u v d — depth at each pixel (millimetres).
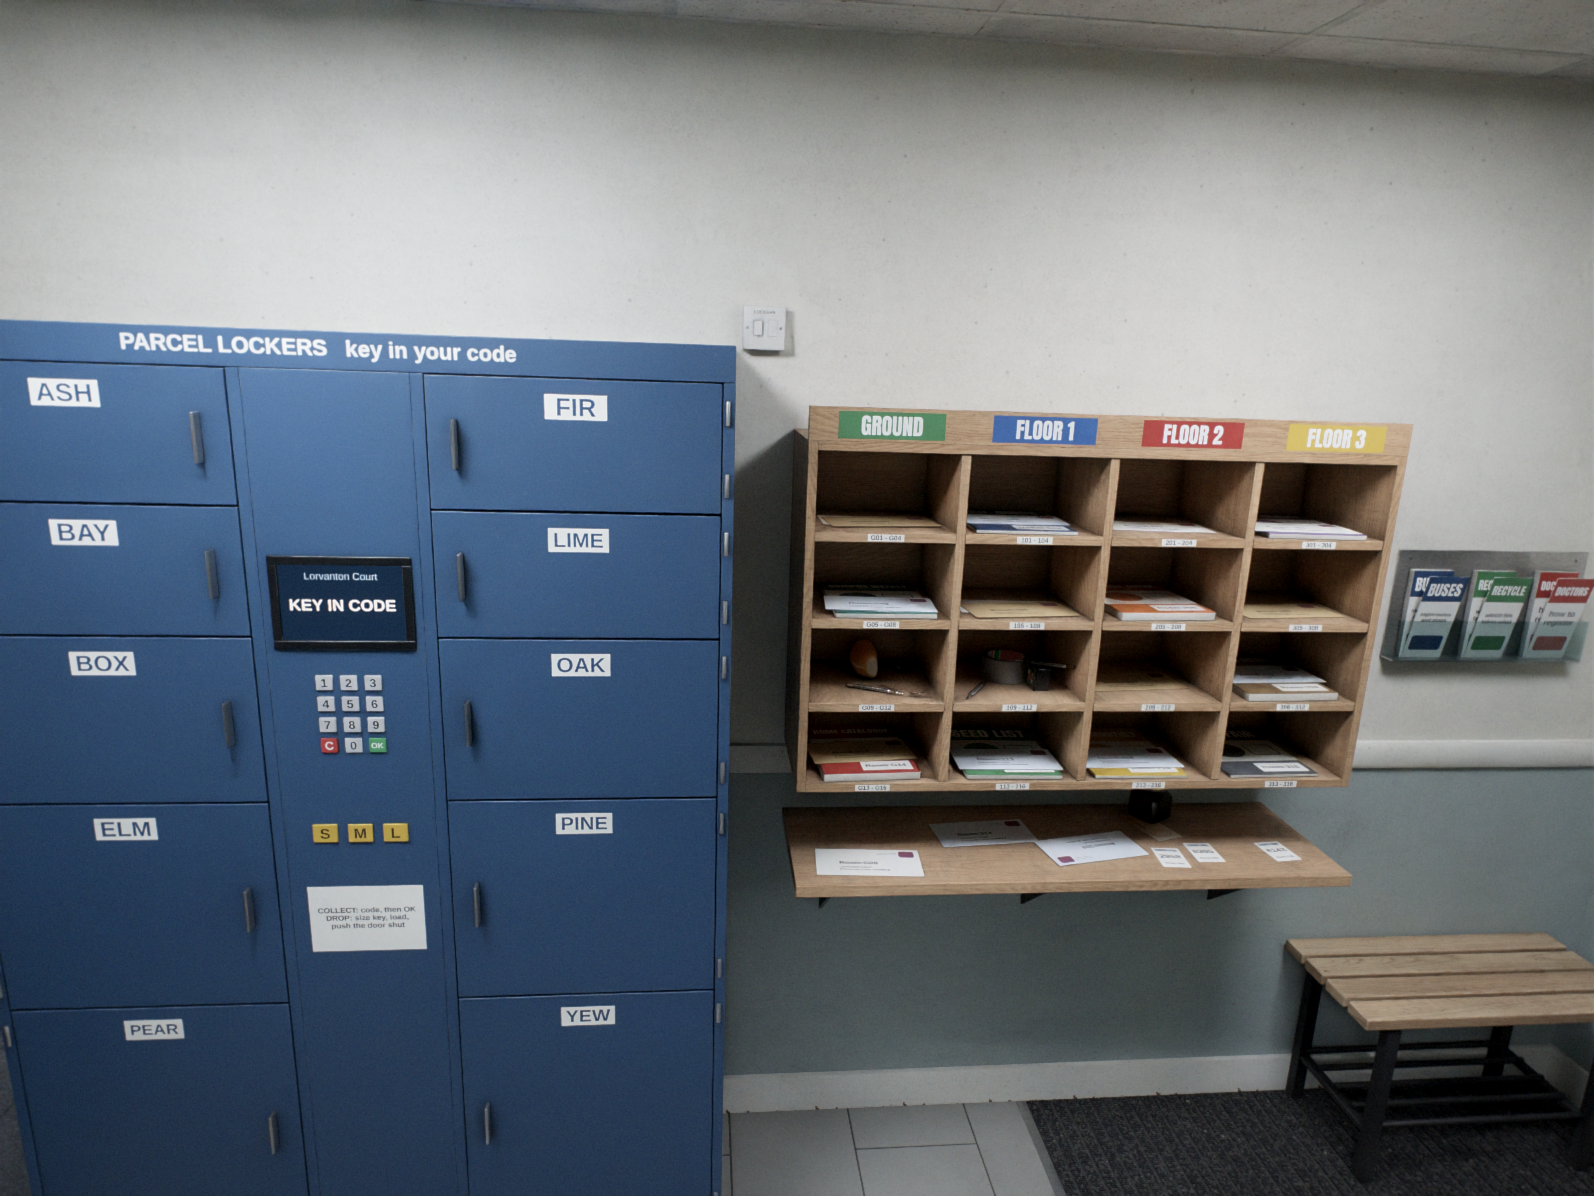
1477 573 2340
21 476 1580
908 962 2474
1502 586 2308
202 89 1867
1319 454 1939
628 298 2030
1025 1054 2574
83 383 1555
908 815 2317
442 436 1626
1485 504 2325
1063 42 1975
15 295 1920
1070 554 2110
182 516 1617
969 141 2020
